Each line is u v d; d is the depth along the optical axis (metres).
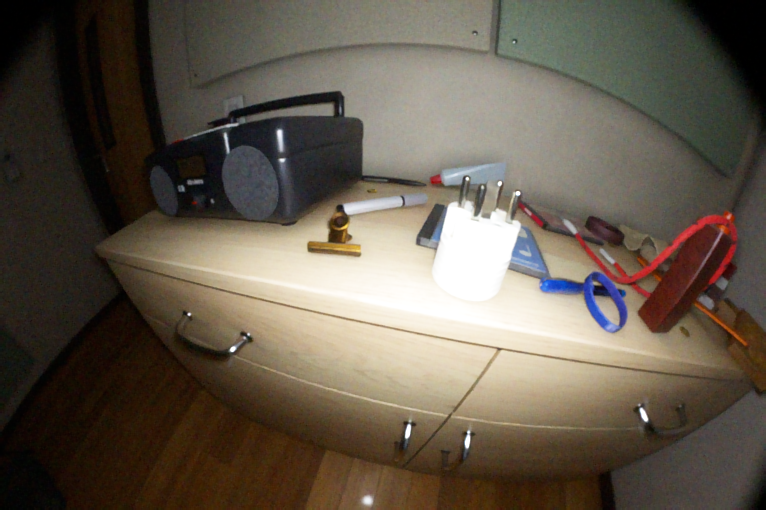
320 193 0.268
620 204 0.338
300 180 0.222
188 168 0.223
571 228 0.277
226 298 0.231
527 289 0.182
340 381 0.280
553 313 0.159
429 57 0.295
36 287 0.546
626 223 0.355
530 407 0.224
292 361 0.281
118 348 0.898
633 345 0.129
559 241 0.272
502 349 0.176
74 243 0.771
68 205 0.668
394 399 0.277
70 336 0.800
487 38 0.226
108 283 1.079
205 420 0.717
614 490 0.415
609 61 0.161
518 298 0.172
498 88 0.299
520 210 0.359
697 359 0.104
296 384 0.330
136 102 0.480
